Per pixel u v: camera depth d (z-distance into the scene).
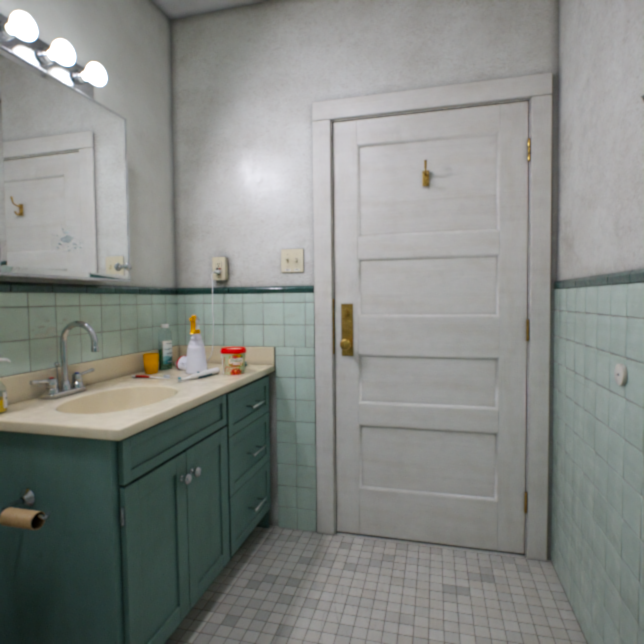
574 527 1.596
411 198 2.016
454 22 1.925
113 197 1.676
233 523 1.792
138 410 1.298
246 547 2.048
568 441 1.673
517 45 1.866
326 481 2.142
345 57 2.050
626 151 1.185
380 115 2.019
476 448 1.992
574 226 1.632
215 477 1.661
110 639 1.165
